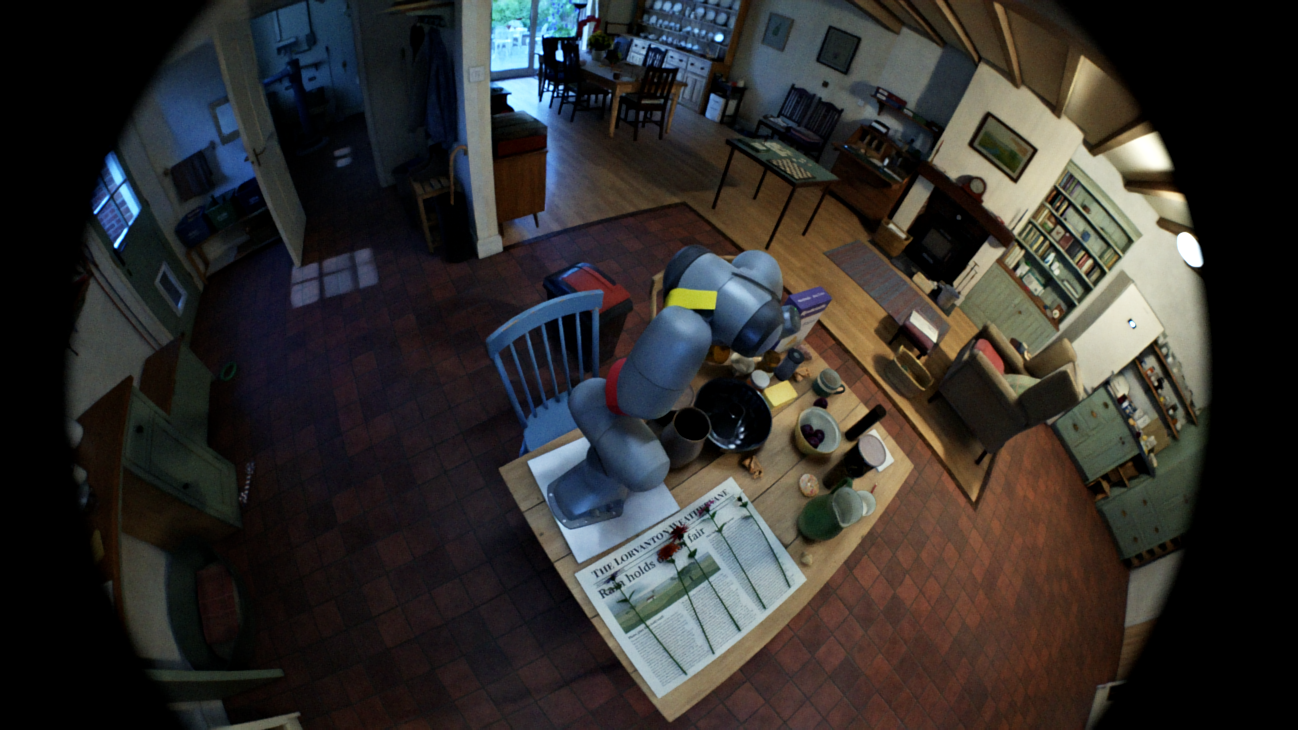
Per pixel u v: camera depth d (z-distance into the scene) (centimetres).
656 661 78.3
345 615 118.8
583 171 348.9
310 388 175.2
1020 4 47.9
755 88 474.5
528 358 213.1
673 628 83.7
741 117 525.1
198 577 92.2
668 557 89.5
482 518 159.9
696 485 107.7
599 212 307.6
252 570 112.8
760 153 278.9
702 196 354.8
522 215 260.6
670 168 382.5
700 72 487.1
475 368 203.5
